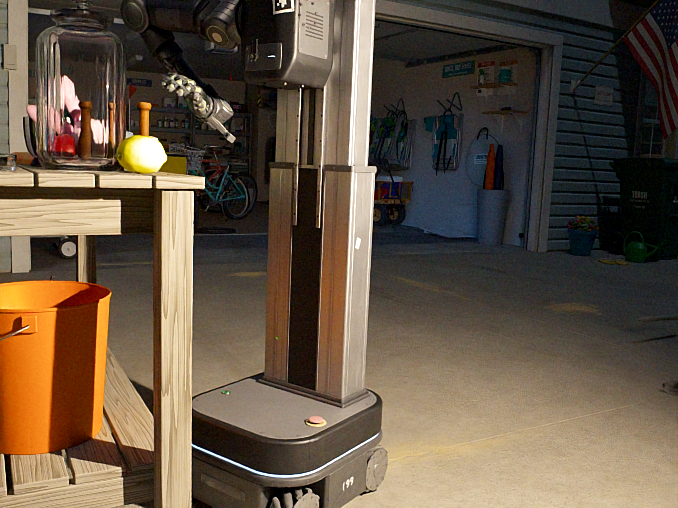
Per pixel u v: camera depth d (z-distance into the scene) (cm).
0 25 421.0
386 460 169.2
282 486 138.2
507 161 748.9
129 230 118.1
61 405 127.4
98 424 138.0
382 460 167.4
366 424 156.5
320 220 157.9
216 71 1203.3
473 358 289.5
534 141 685.7
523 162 726.8
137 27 159.2
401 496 165.1
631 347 318.0
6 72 425.4
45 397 125.2
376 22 613.8
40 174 102.9
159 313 117.8
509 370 274.0
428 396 239.0
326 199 156.4
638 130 734.8
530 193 693.2
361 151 155.7
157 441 122.7
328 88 153.8
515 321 364.2
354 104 151.2
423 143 889.1
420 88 891.1
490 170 723.8
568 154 687.9
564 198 694.0
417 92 897.4
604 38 691.7
